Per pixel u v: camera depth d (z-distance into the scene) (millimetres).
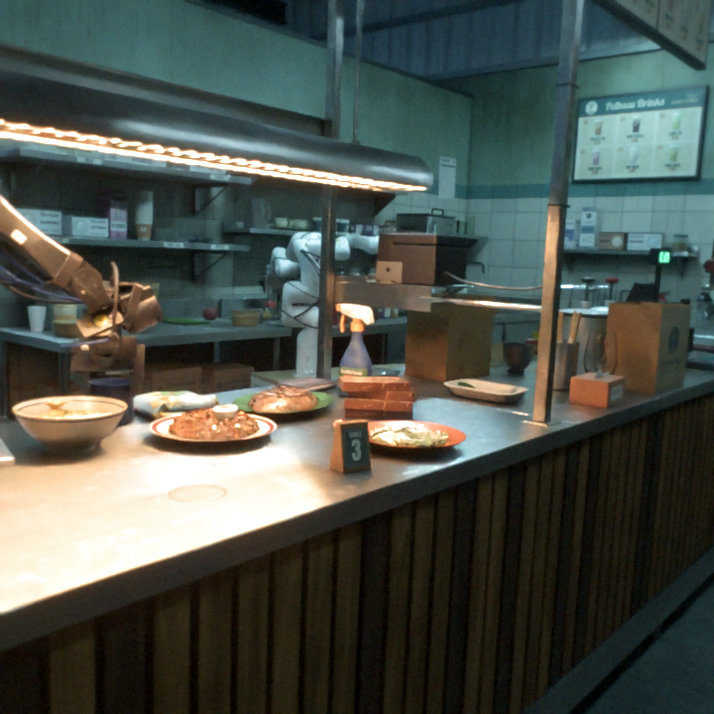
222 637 953
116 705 843
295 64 4342
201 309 4006
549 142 5362
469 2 5689
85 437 1227
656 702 2193
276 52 4224
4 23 3111
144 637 862
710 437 2520
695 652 2488
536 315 5376
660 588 2303
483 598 1459
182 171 3481
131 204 3653
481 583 1446
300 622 1081
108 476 1140
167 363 3592
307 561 1061
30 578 784
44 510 984
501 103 5582
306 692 1090
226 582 947
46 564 819
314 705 1108
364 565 1162
